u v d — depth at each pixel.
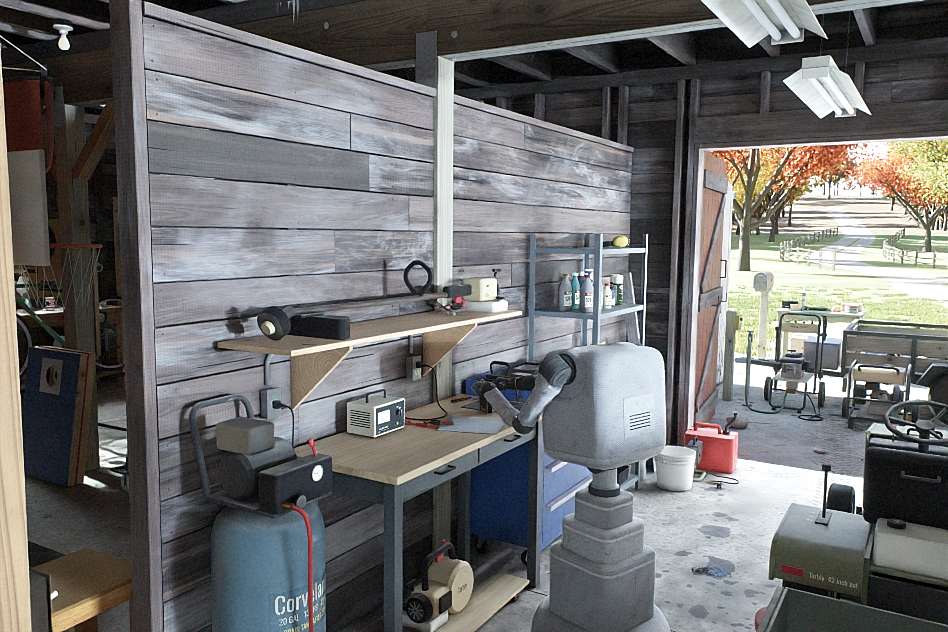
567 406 2.988
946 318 16.199
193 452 2.631
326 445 3.041
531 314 4.664
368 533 3.497
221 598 2.445
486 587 3.618
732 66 5.672
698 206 5.928
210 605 2.740
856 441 6.602
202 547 2.691
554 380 2.916
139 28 2.358
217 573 2.450
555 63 6.500
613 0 3.227
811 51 5.485
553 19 3.373
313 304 3.088
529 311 4.670
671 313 6.067
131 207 2.404
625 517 3.102
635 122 6.189
